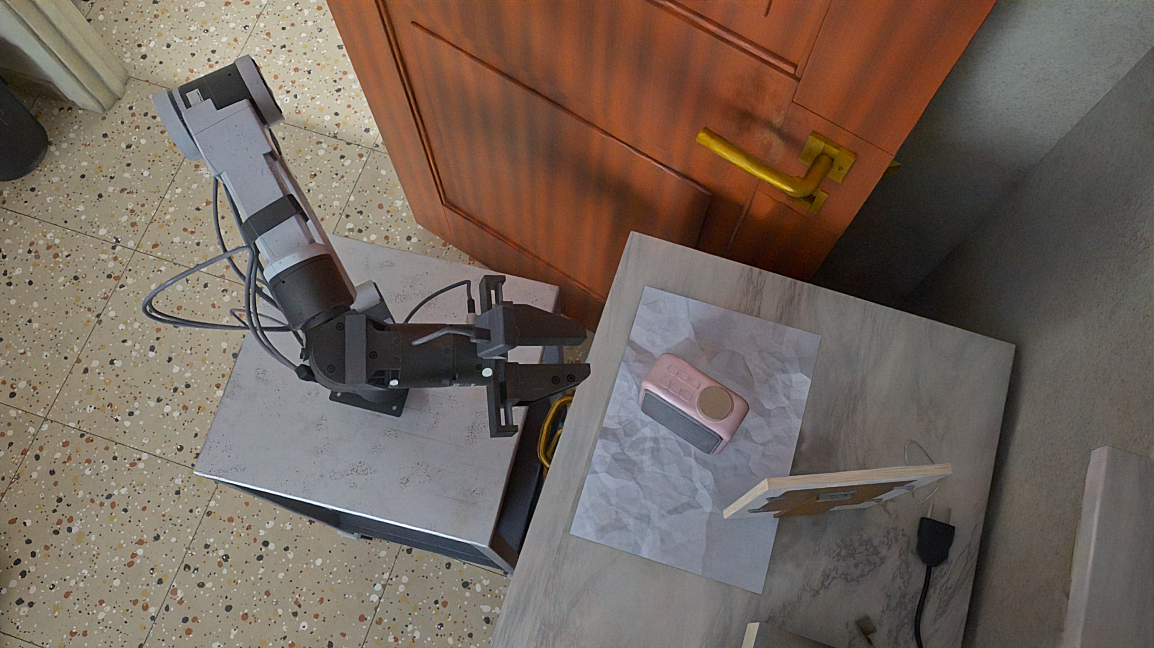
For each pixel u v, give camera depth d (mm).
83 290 1946
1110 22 934
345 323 743
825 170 882
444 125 1428
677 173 1125
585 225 1436
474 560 1564
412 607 1732
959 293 1340
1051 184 1108
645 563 938
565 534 948
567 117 1162
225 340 1908
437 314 1104
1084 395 853
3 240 1985
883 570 935
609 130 1138
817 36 772
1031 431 944
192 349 1902
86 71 1979
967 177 1257
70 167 2043
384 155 2051
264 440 1054
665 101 987
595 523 951
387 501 1031
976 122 1144
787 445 977
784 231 1073
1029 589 843
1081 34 960
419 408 1066
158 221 1999
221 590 1744
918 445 977
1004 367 1005
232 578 1751
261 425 1060
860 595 927
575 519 952
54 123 2080
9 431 1847
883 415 988
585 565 938
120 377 1883
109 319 1925
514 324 746
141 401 1866
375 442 1053
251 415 1064
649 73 959
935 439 979
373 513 1026
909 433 982
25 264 1967
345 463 1045
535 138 1272
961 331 1019
